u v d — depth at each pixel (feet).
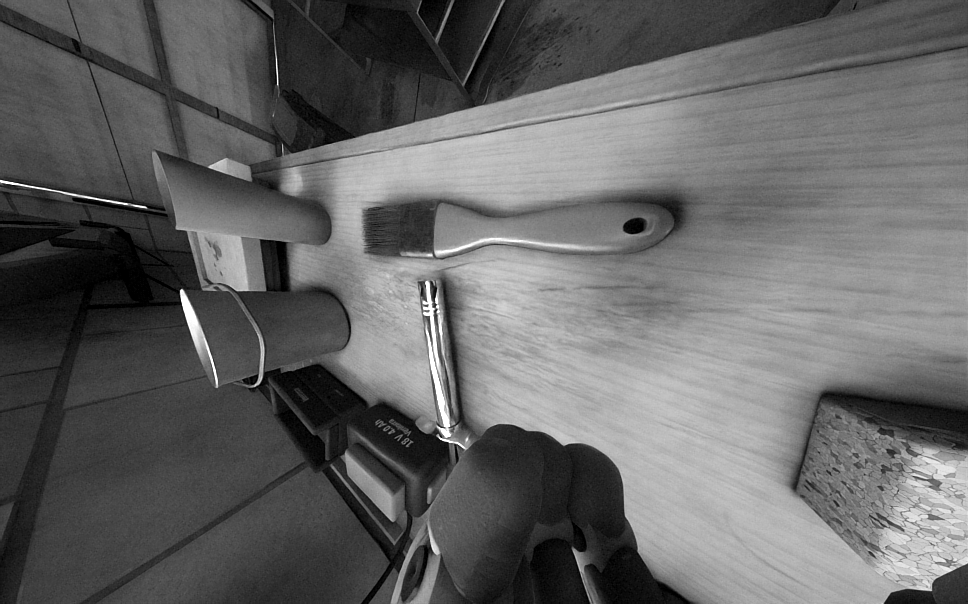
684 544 0.339
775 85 0.215
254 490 0.949
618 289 0.320
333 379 0.936
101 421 1.123
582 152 0.311
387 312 0.652
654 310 0.302
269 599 0.679
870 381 0.218
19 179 4.104
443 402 0.491
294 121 3.078
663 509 0.345
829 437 0.222
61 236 2.662
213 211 0.501
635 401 0.337
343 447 0.832
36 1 3.669
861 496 0.195
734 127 0.233
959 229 0.181
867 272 0.207
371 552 0.824
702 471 0.308
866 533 0.191
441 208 0.411
